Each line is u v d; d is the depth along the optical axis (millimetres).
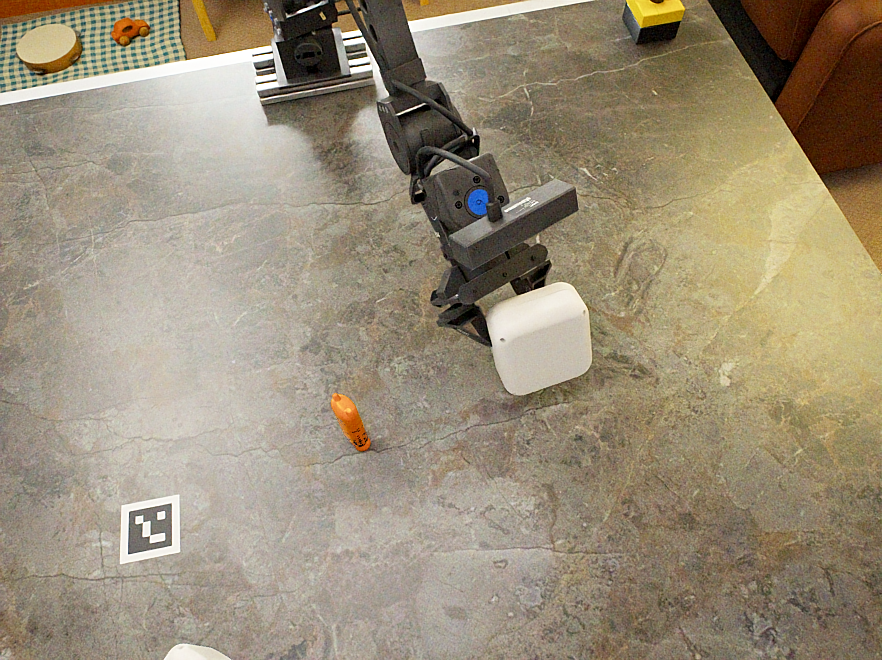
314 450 785
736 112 1015
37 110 1050
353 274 896
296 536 740
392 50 643
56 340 860
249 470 775
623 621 693
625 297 870
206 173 983
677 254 899
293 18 931
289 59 988
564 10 1130
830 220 919
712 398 803
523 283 734
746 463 766
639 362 827
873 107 1656
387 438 789
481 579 715
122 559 732
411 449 783
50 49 2251
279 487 765
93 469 780
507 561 722
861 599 697
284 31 940
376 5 623
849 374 814
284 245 920
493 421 796
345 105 1040
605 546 727
